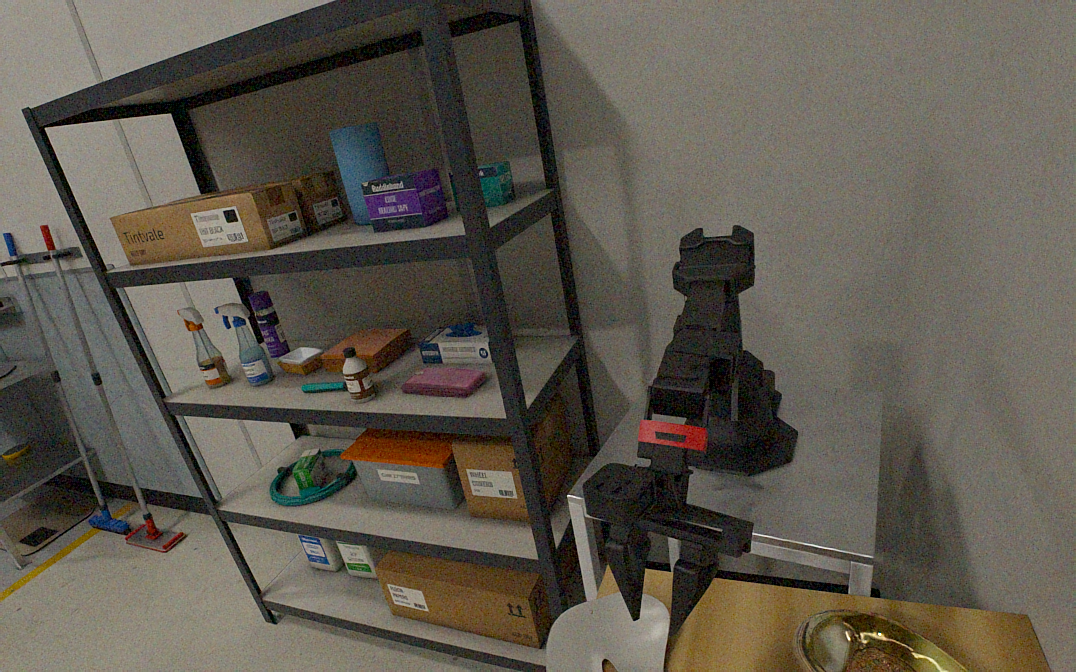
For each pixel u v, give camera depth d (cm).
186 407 163.9
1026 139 63.2
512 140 143.1
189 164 184.5
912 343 121.4
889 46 108.3
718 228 134.5
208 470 258.2
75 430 260.5
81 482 313.6
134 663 194.9
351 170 136.3
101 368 255.2
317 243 129.2
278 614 205.0
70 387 273.1
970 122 81.9
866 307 130.0
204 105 170.6
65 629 215.8
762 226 130.8
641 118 130.2
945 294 96.7
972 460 83.0
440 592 166.7
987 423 76.9
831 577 164.2
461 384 136.4
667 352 55.9
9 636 216.6
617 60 126.8
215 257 138.6
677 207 135.8
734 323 89.4
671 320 148.4
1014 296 67.6
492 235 109.7
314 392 153.7
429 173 123.5
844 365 137.4
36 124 136.5
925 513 110.1
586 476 103.5
